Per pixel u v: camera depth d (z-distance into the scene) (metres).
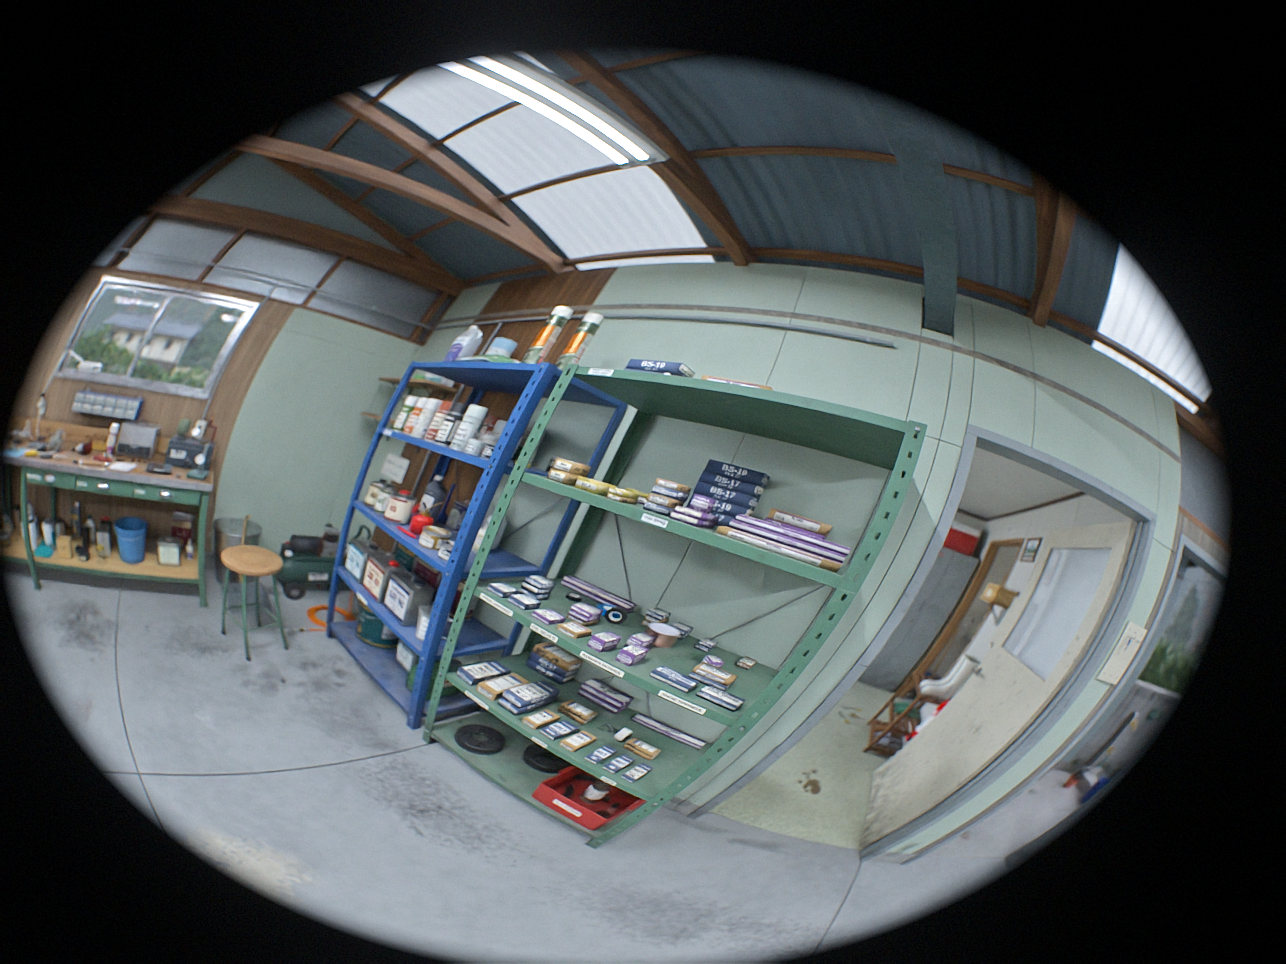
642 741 1.034
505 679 1.223
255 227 0.814
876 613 0.981
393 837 0.581
